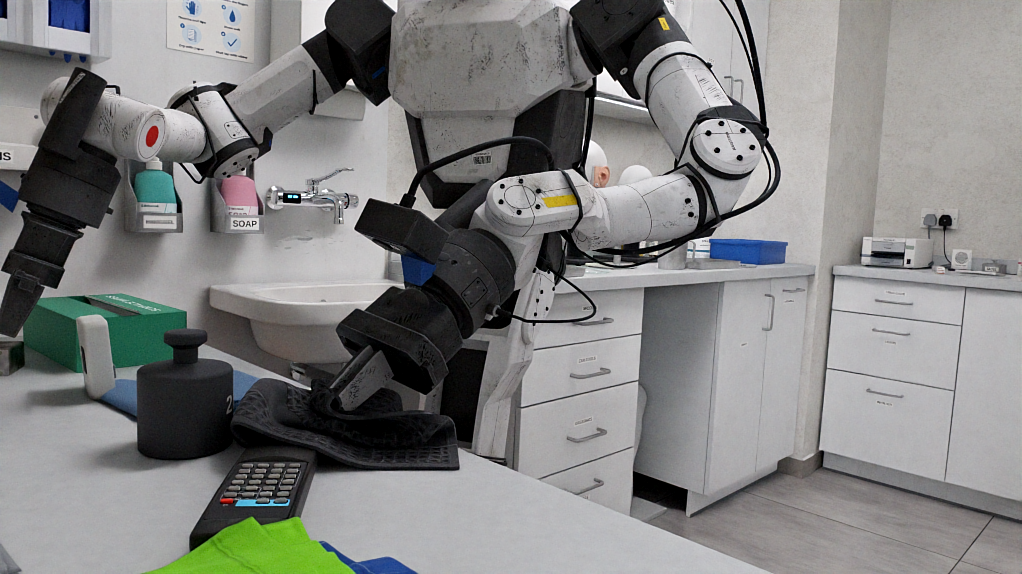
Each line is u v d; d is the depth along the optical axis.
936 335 2.698
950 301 2.660
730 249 2.774
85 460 0.521
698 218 0.782
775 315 2.711
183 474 0.505
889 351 2.821
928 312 2.715
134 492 0.469
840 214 2.988
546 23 0.936
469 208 0.738
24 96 1.422
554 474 1.861
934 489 2.777
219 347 1.765
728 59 2.773
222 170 1.042
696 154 0.780
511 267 0.694
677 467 2.556
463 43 0.958
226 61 1.706
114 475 0.496
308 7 1.674
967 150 3.008
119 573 0.366
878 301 2.809
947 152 3.063
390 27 1.064
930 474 2.728
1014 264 2.885
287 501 0.427
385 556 0.400
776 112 2.982
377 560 0.389
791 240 2.958
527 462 1.779
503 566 0.395
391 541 0.419
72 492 0.463
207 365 0.555
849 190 3.035
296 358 1.544
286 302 1.486
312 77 1.081
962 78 3.010
